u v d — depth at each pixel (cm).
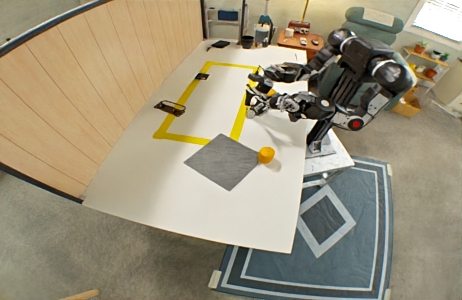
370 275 110.1
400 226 131.0
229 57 124.5
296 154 80.4
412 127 195.0
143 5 65.9
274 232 62.5
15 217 129.1
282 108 67.3
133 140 83.9
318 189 151.8
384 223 133.0
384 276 108.4
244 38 129.3
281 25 240.0
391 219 134.5
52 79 44.7
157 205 67.5
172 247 126.1
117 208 66.2
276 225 63.9
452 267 104.5
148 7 69.3
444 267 105.8
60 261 113.0
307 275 113.8
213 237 61.5
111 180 72.6
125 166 76.4
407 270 109.3
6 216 128.5
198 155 79.6
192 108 95.1
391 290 101.7
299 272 115.3
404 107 195.1
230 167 76.7
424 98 231.4
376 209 140.3
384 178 156.5
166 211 66.3
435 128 196.1
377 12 154.8
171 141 83.6
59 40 41.3
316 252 123.2
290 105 63.2
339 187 152.5
